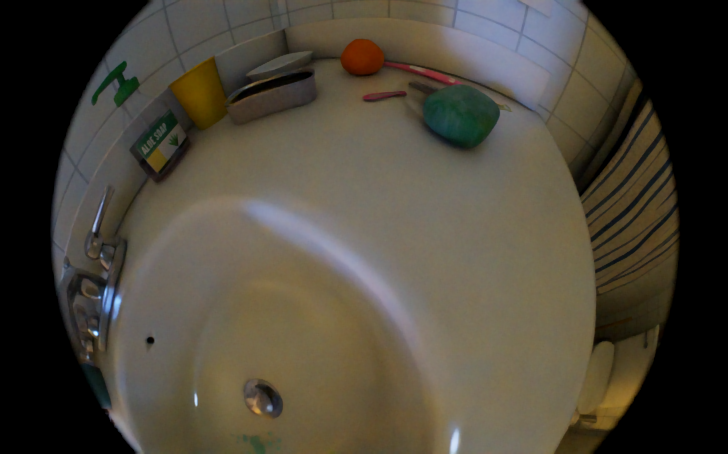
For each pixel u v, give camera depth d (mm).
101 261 52
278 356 178
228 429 115
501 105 178
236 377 159
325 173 113
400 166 115
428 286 81
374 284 86
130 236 96
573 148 194
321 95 170
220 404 134
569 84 113
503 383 56
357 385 160
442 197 104
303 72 166
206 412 119
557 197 107
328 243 96
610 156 110
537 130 159
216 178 118
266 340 185
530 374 55
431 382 64
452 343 69
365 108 151
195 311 155
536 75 139
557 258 83
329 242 96
